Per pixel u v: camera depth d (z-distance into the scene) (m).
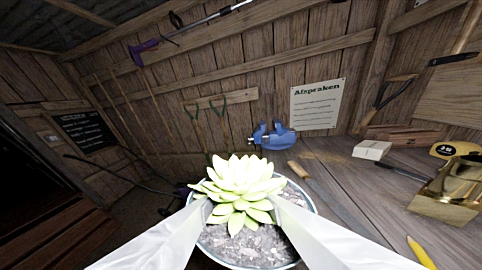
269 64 0.885
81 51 1.183
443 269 0.193
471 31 0.358
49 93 1.256
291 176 0.450
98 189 1.560
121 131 1.733
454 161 0.214
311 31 0.779
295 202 0.127
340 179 0.396
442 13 0.476
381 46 0.693
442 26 0.500
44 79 1.233
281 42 0.841
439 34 0.510
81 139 1.401
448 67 0.444
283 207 0.078
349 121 0.961
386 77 0.736
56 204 1.021
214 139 1.389
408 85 0.606
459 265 0.193
